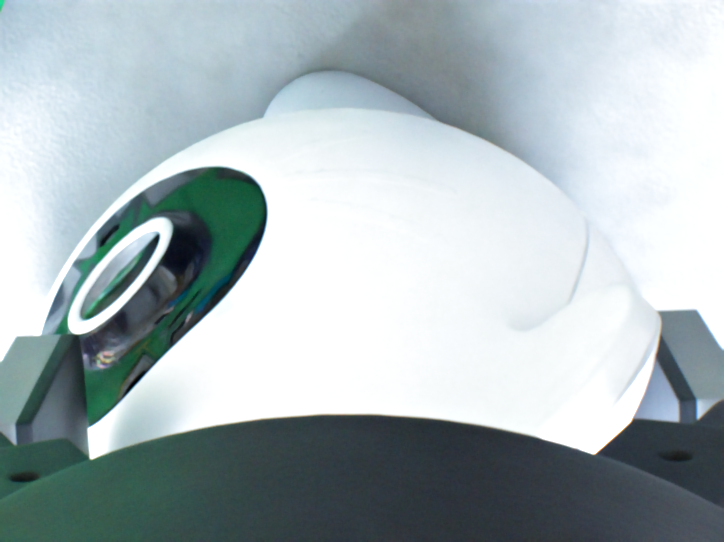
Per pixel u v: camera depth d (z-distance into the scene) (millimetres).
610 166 319
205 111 324
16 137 328
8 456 173
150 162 326
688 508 103
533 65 318
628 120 317
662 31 315
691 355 210
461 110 320
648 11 315
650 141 317
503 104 319
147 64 324
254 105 323
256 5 321
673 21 315
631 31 316
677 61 315
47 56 326
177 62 324
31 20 325
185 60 324
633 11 315
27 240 330
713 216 318
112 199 328
